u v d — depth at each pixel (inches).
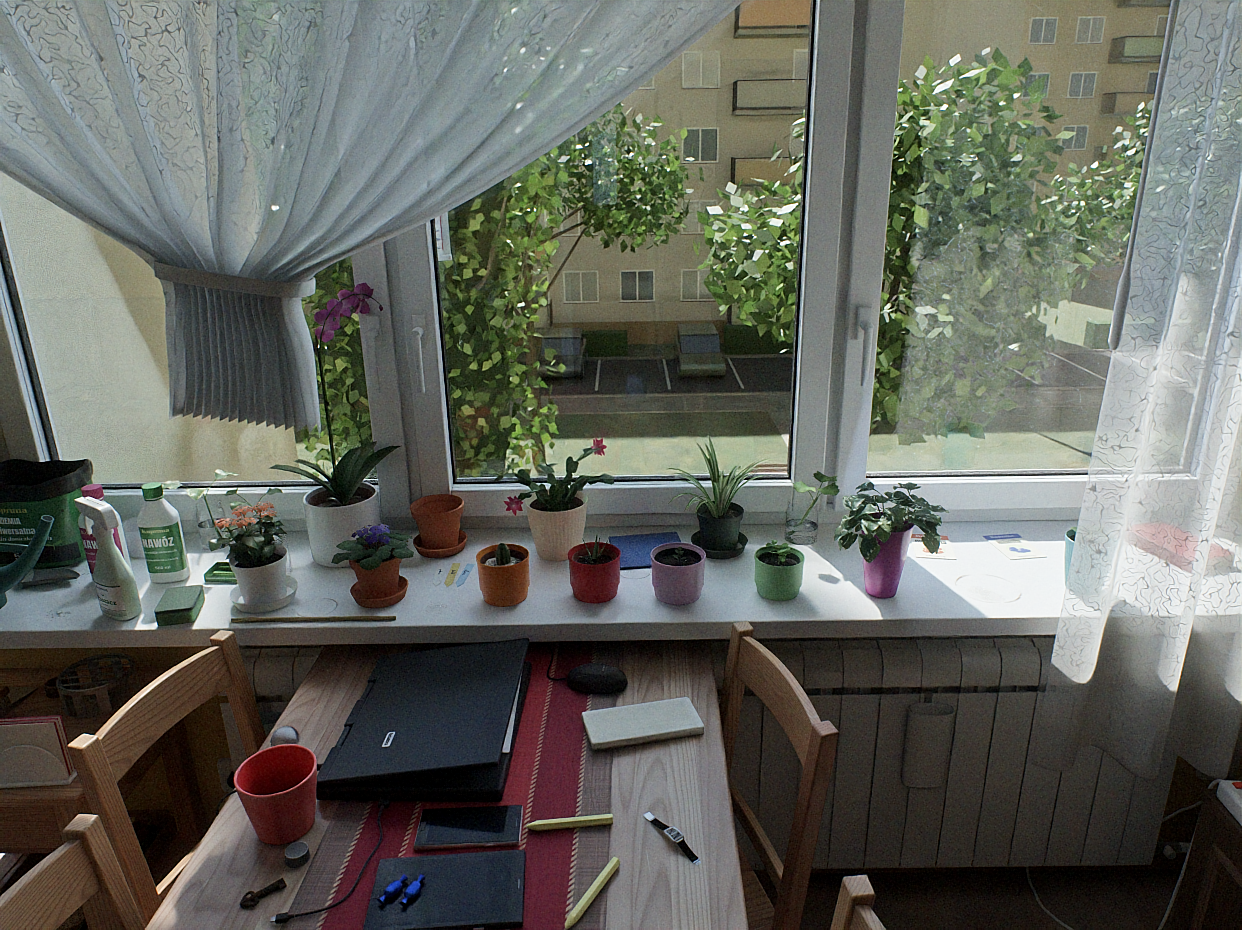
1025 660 69.93
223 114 48.54
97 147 49.82
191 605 63.01
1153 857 81.77
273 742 53.40
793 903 52.51
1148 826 75.17
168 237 50.57
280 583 65.14
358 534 64.04
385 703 55.90
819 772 49.64
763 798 74.21
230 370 52.51
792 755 72.71
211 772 79.09
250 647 73.02
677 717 55.98
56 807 59.40
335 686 60.87
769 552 66.60
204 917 42.71
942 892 79.85
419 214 49.62
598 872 44.86
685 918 42.20
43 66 48.95
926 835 75.52
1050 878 81.16
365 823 48.40
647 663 62.93
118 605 62.98
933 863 76.57
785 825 75.17
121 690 67.18
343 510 69.32
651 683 60.59
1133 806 74.45
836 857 76.35
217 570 70.86
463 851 46.38
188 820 75.50
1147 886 80.11
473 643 65.72
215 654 59.13
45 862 41.36
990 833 75.44
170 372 52.03
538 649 64.83
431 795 49.54
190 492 70.27
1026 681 70.25
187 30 47.65
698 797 49.98
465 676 57.38
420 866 44.90
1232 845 60.81
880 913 77.80
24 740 58.45
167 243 51.05
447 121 48.39
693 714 56.29
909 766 71.32
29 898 40.15
